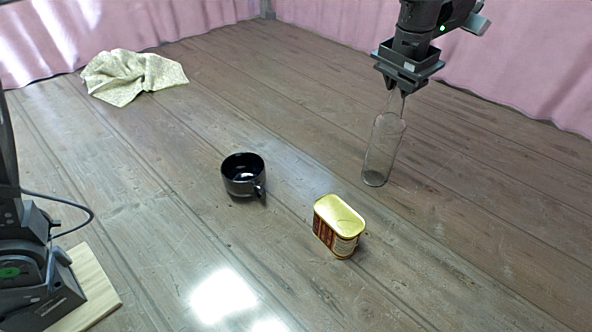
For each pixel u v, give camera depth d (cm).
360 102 96.0
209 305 50.4
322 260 56.7
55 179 69.4
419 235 61.2
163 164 73.8
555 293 53.4
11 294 38.9
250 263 55.9
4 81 94.5
